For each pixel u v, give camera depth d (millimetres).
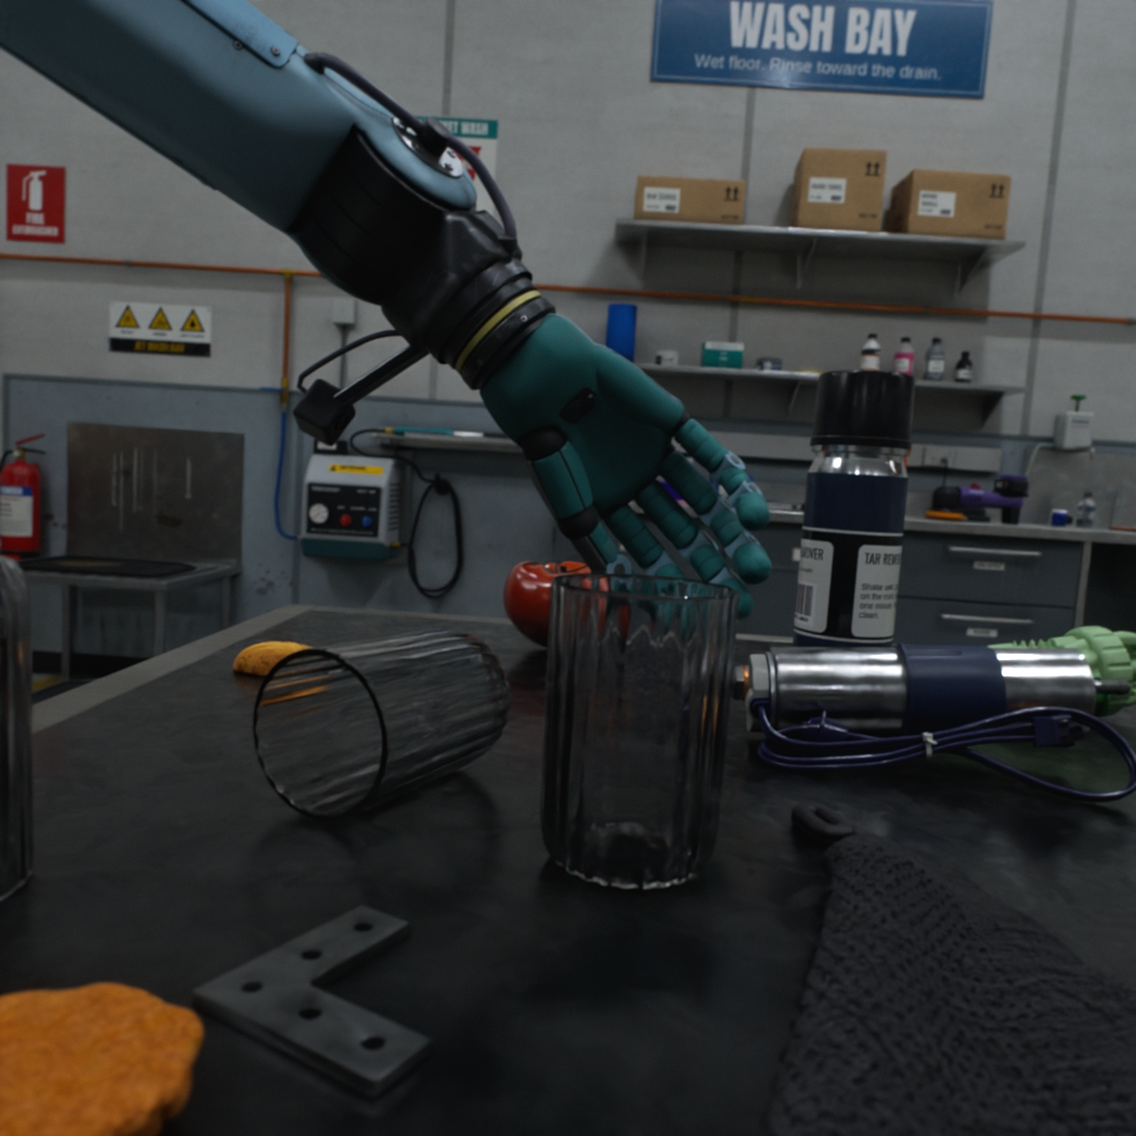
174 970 249
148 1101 175
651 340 3816
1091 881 349
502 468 3882
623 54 3709
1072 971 257
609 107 3731
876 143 3715
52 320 3879
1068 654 504
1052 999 242
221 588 3966
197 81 410
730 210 3502
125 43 399
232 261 3833
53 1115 169
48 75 422
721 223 3508
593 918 294
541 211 3778
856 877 279
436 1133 194
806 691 498
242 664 603
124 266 3848
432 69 3736
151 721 481
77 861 312
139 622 3991
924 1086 186
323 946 258
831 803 419
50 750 425
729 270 3779
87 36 396
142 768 408
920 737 467
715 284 3786
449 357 477
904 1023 205
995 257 3620
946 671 496
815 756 494
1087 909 324
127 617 3991
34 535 3852
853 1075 180
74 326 3878
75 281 3860
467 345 465
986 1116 191
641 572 3244
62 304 3871
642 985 256
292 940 260
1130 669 602
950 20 3656
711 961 272
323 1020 224
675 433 502
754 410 3831
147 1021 198
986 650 507
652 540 521
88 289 3862
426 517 3911
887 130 3709
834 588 597
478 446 3849
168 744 445
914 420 3817
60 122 3799
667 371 3641
